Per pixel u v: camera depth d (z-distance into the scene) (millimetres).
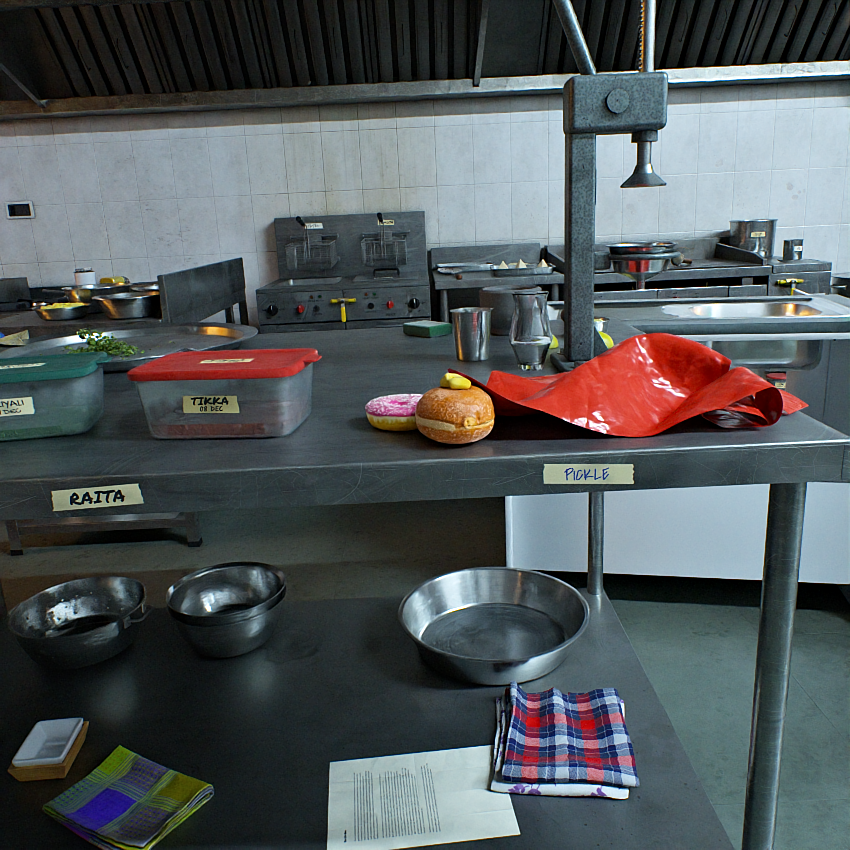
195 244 4181
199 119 4012
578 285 1168
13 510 809
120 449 892
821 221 4188
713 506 2122
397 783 1299
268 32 3589
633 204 4153
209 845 1189
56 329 2601
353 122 4025
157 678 1638
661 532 2172
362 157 4072
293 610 1898
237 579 1869
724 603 2269
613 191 4133
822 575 2114
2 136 4023
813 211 4174
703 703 1820
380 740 1410
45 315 2685
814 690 1848
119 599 1863
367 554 2718
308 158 4070
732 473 808
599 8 3517
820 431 832
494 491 810
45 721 1431
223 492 806
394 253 4086
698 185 4130
